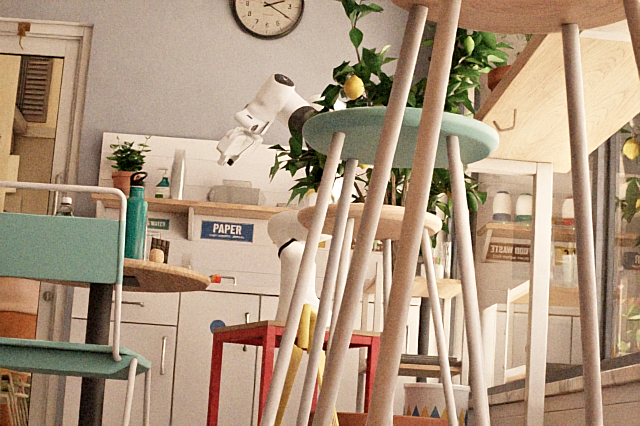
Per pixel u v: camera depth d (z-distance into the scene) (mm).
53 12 6129
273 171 3701
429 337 5670
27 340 3184
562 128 2827
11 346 3218
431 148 1159
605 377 2780
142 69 6108
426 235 2750
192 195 5977
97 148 6024
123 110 6066
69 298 5889
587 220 1418
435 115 1169
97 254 3153
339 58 6185
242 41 6167
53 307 5941
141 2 6168
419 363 4475
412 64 1395
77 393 5259
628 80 2443
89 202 5976
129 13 6154
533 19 1420
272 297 5387
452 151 1946
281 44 6177
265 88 3883
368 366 4010
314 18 6212
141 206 3855
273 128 6100
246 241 5955
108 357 3213
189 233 5893
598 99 2584
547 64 2383
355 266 1380
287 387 3249
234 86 6124
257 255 5947
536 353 3065
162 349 5274
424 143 1159
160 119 6070
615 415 2761
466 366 4436
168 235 5935
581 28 1437
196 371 5310
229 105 6105
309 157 3761
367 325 5394
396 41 6220
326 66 6173
